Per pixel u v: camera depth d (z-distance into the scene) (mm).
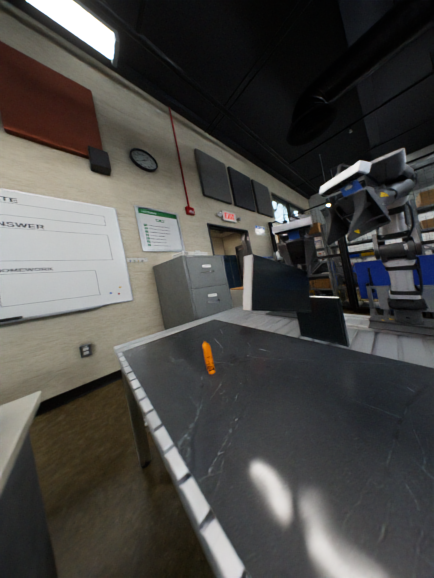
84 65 1482
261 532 156
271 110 2307
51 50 1335
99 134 1446
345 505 167
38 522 336
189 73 1791
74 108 1347
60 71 1357
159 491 592
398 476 185
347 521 157
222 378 397
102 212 1414
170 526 505
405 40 1330
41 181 1194
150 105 1885
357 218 296
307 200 5320
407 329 510
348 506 166
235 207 2705
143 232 1634
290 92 2098
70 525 531
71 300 1208
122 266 1462
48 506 585
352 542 145
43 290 1120
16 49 1197
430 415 250
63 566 453
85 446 795
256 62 1601
